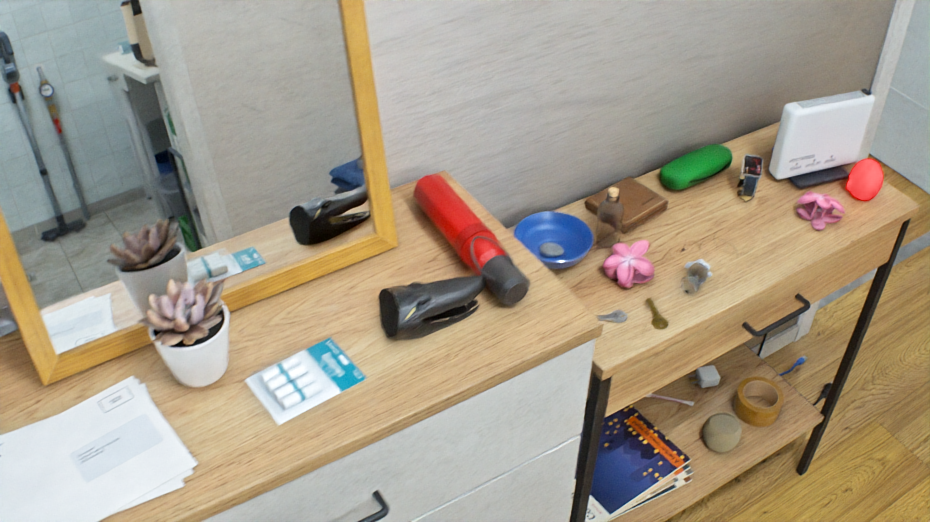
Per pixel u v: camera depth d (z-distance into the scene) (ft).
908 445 7.153
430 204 4.095
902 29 6.060
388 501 3.672
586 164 5.128
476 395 3.565
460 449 3.730
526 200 5.033
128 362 3.550
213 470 3.178
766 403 6.577
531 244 4.852
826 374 7.739
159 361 3.556
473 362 3.570
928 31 8.915
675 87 5.155
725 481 6.107
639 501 5.928
